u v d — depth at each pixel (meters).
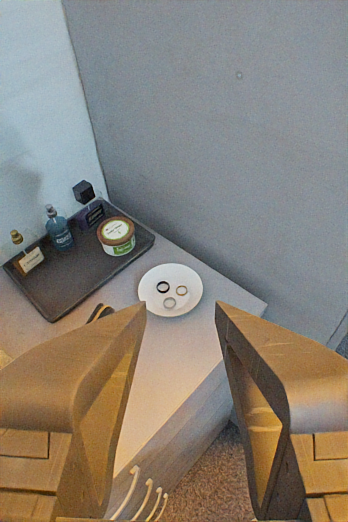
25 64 0.525
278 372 0.075
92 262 0.650
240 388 0.109
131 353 0.121
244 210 0.510
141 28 0.427
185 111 0.469
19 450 0.063
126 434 0.453
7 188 0.616
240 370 0.115
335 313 0.503
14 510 0.054
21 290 0.595
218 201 0.540
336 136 0.340
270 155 0.415
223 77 0.391
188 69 0.419
